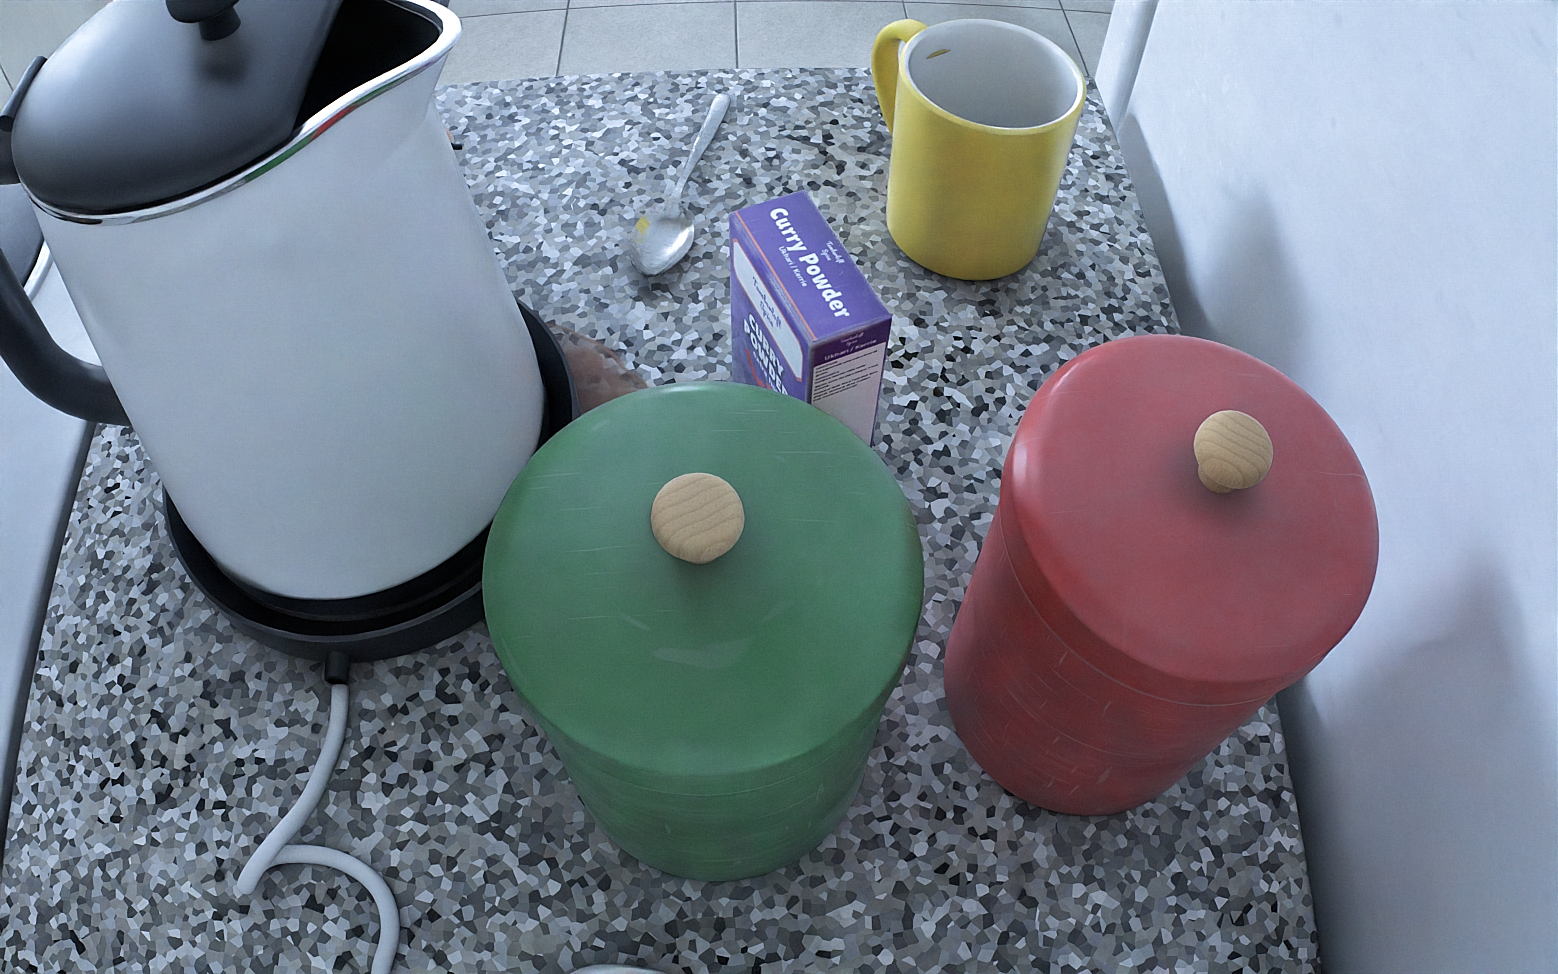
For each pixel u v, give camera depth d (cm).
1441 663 32.1
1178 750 31.8
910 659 41.5
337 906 36.1
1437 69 29.9
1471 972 28.6
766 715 25.4
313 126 25.5
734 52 198.7
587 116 56.4
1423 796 32.7
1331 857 38.9
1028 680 32.1
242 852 36.8
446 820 37.9
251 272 26.8
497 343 37.0
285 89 25.3
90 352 48.1
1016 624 31.2
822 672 25.9
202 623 41.4
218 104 24.7
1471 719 30.2
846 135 55.8
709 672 25.7
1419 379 33.3
